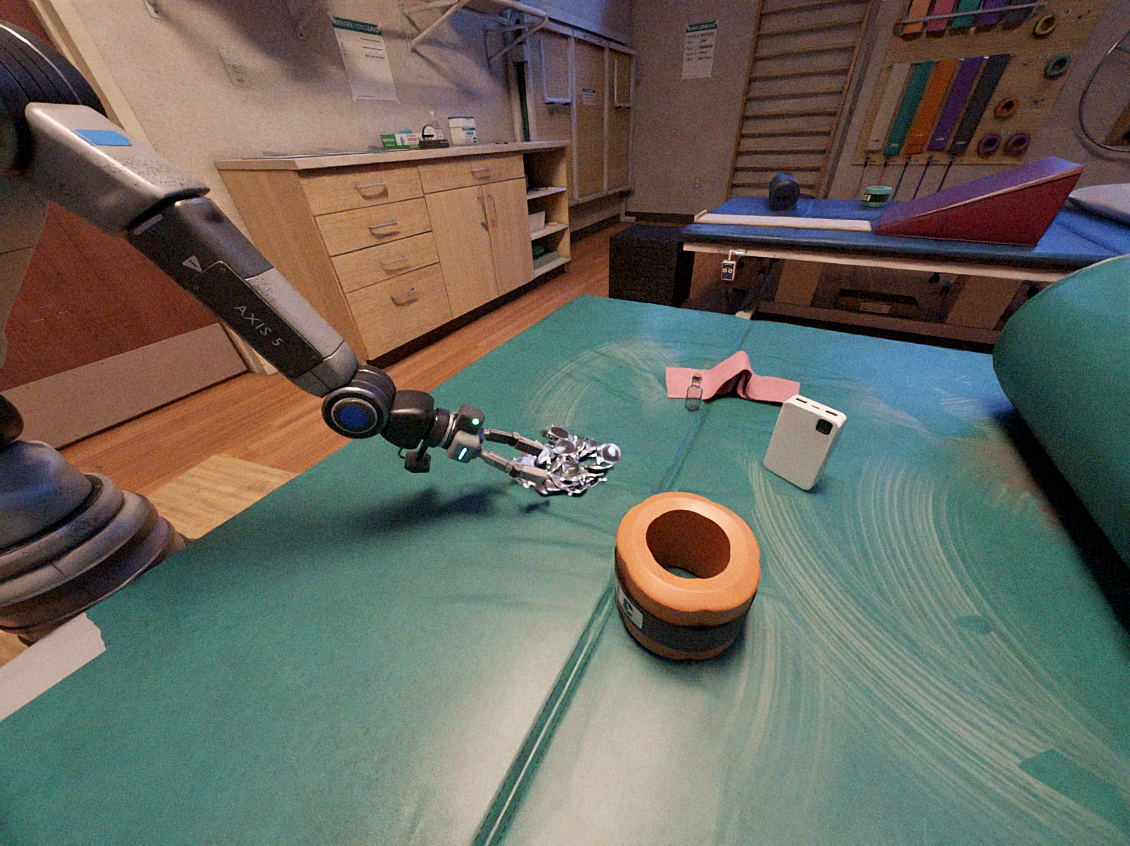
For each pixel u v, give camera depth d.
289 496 0.537
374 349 1.862
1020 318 0.560
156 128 1.462
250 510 0.520
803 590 0.400
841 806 0.274
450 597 0.406
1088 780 0.279
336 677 0.349
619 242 2.326
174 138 1.507
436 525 0.481
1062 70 2.898
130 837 0.274
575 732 0.313
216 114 1.590
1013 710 0.314
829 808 0.273
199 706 0.335
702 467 0.547
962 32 3.082
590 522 0.476
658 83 4.195
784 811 0.272
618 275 2.442
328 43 1.852
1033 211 1.353
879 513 0.474
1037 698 0.320
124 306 1.587
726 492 0.507
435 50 2.314
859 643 0.358
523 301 2.750
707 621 0.303
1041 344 0.504
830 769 0.289
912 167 3.619
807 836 0.262
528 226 2.607
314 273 1.694
